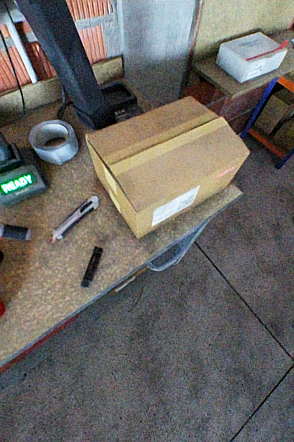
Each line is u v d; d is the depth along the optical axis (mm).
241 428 974
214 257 1335
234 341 1129
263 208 1525
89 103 402
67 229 442
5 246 429
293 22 1122
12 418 938
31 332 364
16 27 499
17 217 460
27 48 542
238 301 1223
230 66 848
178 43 773
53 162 525
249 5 833
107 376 1027
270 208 1528
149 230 449
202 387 1030
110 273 418
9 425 928
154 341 1106
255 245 1389
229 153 399
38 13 258
